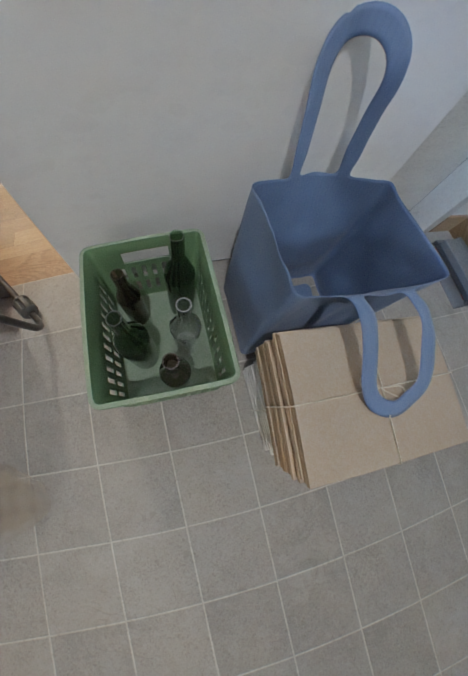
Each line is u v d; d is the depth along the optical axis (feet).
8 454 1.764
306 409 1.072
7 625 1.419
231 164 1.320
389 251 1.423
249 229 1.332
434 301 2.453
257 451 1.912
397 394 1.118
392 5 0.670
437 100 1.068
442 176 2.283
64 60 0.713
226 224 1.855
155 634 1.484
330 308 1.510
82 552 1.611
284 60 0.845
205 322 2.118
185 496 1.784
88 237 1.638
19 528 1.618
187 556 1.657
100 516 1.696
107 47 0.710
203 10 0.667
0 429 1.812
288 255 1.831
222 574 1.633
